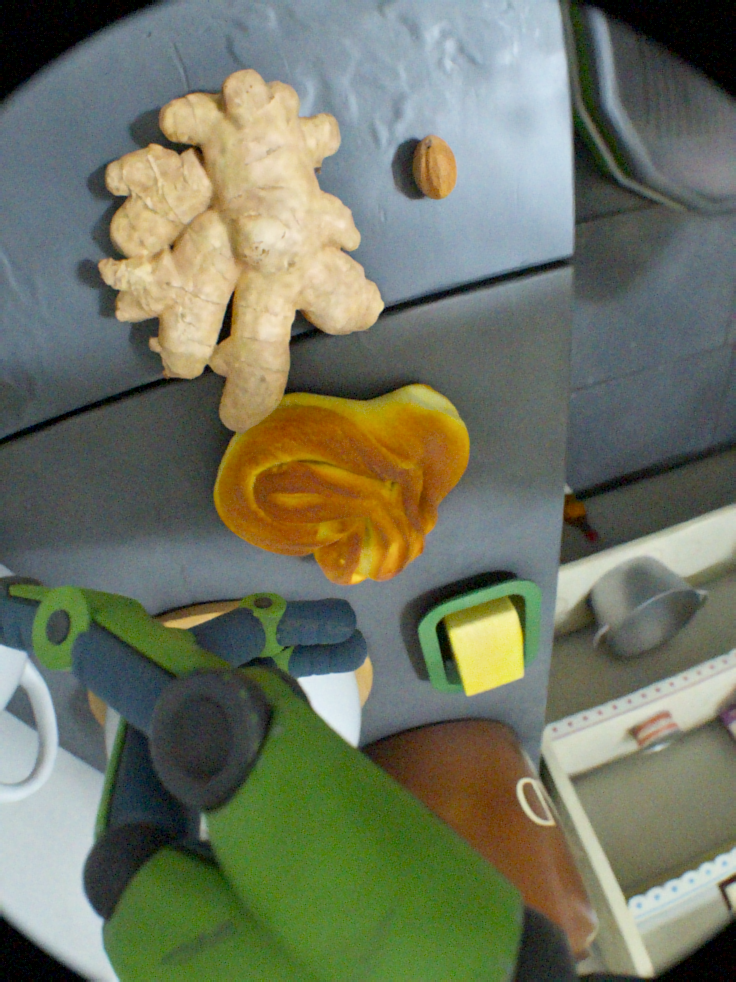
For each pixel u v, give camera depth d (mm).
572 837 746
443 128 200
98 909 61
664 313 1205
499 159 212
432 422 258
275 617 139
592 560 1083
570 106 201
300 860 56
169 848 66
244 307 202
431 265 238
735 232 1090
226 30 159
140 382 244
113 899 61
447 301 252
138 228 181
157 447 269
